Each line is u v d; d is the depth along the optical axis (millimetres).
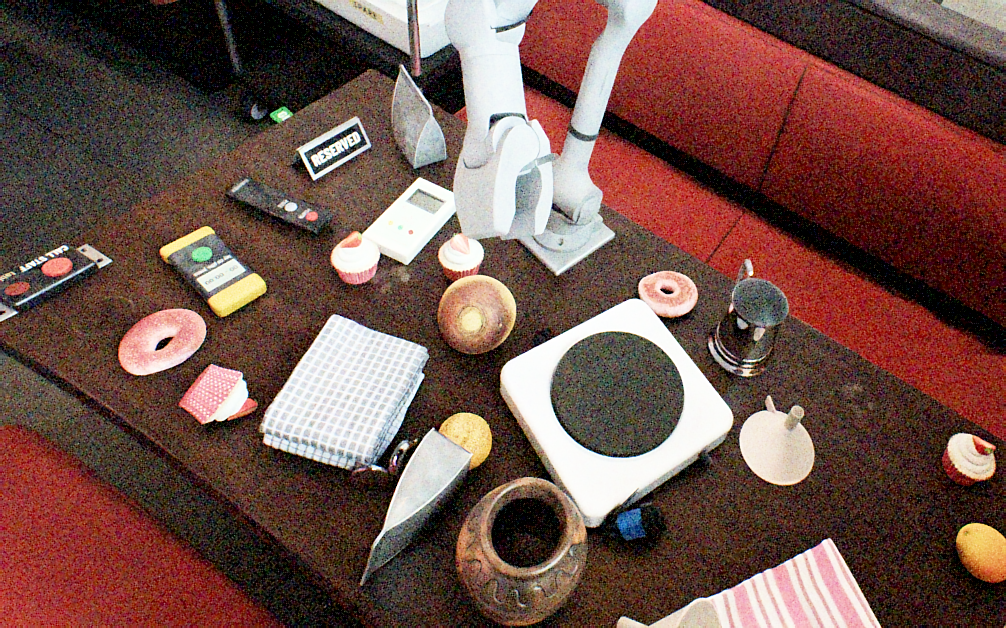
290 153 1354
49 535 1170
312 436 959
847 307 1684
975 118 1424
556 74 1904
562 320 1208
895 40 1421
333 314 1150
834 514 1067
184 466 977
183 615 1120
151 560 1159
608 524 971
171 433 999
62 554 1156
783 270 1729
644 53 1707
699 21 1589
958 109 1432
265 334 1111
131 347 1045
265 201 1246
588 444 1004
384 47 1906
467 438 1017
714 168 1812
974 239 1525
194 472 973
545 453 1007
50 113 2290
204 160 2258
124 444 1695
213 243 1173
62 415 1723
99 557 1156
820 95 1529
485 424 1045
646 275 1297
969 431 1195
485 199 812
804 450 1092
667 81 1716
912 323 1685
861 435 1158
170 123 2335
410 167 1378
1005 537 1088
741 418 1143
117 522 1188
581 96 1131
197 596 1136
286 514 953
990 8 1539
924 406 1212
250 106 2327
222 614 1126
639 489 993
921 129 1459
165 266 1161
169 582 1143
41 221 2040
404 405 1041
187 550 1181
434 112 1487
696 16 1589
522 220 857
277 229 1239
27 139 2214
